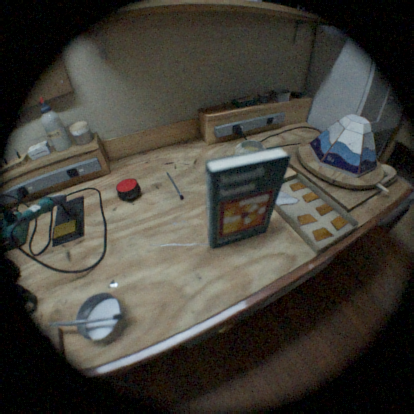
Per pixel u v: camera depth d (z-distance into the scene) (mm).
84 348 298
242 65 721
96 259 431
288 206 533
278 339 972
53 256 434
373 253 1307
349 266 1251
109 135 676
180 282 393
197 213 527
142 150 761
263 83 815
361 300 1079
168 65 612
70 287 380
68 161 576
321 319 1028
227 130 758
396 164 1553
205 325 334
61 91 494
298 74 858
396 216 1364
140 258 433
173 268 415
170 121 749
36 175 548
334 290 1143
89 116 602
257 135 848
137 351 305
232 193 333
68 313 341
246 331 1011
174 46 579
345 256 1308
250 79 777
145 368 881
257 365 889
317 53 768
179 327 332
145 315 346
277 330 1005
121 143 703
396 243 1349
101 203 557
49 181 563
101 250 448
